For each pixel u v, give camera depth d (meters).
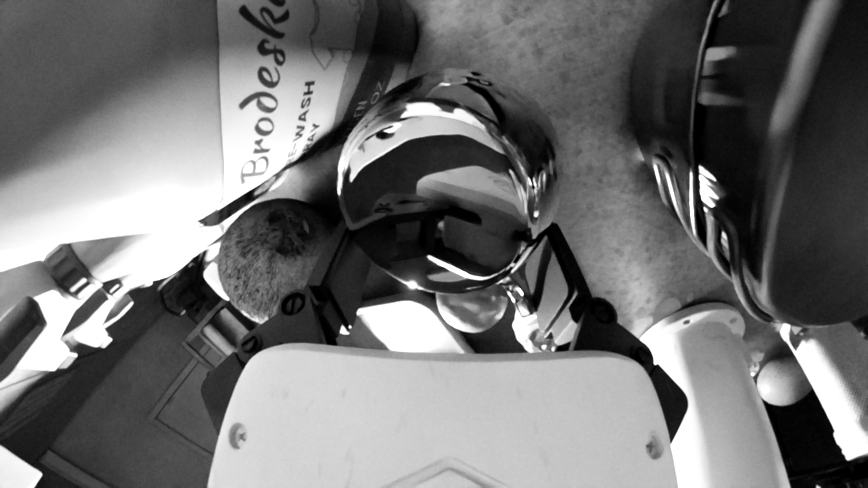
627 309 0.169
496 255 0.070
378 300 0.244
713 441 0.074
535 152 0.055
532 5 0.072
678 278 0.132
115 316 0.124
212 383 0.054
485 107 0.050
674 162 0.061
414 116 0.051
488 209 0.061
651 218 0.119
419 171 0.061
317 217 0.174
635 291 0.156
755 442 0.052
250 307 0.146
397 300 0.220
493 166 0.053
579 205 0.136
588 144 0.110
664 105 0.054
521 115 0.055
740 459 0.053
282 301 0.069
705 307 0.127
